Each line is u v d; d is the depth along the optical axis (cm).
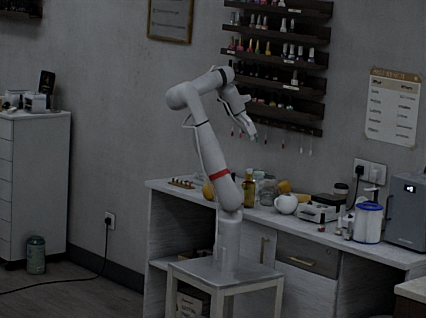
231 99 391.6
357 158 415.5
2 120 539.1
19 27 596.8
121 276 542.3
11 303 501.1
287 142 444.0
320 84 425.1
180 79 492.7
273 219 393.7
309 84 429.6
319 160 431.1
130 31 518.1
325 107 425.8
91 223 559.3
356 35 409.6
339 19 415.4
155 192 449.6
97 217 554.5
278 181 450.2
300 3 428.9
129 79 522.2
